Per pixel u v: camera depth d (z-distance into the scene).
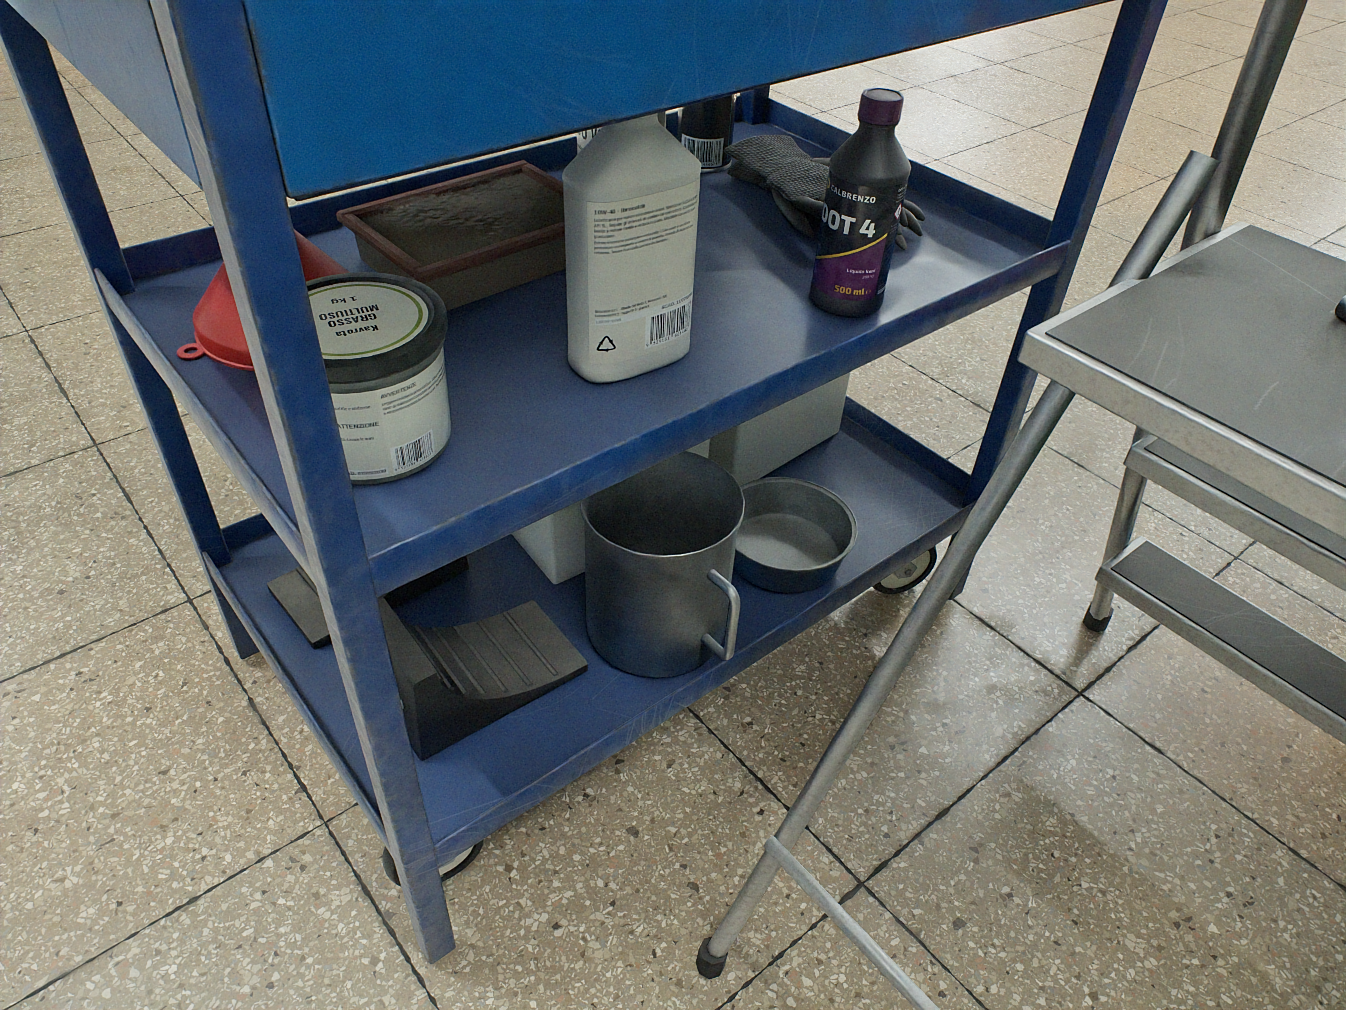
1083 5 0.750
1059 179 2.421
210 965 0.915
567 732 0.932
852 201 0.813
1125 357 0.544
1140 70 0.860
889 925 0.974
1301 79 3.128
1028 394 1.089
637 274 0.732
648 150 0.682
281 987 0.903
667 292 0.760
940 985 0.932
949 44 3.236
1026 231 1.013
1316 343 0.565
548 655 0.985
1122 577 1.047
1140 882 1.021
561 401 0.765
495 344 0.822
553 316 0.861
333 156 0.437
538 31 0.468
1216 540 1.433
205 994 0.895
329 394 0.503
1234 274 0.626
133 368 0.894
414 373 0.640
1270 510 0.795
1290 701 0.946
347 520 0.555
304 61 0.407
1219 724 1.181
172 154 0.451
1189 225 0.685
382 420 0.643
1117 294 0.599
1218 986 0.944
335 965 0.920
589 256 0.711
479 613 1.040
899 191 0.812
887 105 0.774
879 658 1.234
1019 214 1.012
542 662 0.975
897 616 1.289
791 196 0.999
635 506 1.016
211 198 0.428
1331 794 1.113
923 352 1.785
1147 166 2.512
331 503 0.541
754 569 1.062
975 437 1.596
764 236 0.998
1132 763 1.132
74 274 1.853
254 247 0.436
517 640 0.995
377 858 1.002
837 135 1.157
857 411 1.319
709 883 0.998
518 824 1.038
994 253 0.993
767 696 1.181
